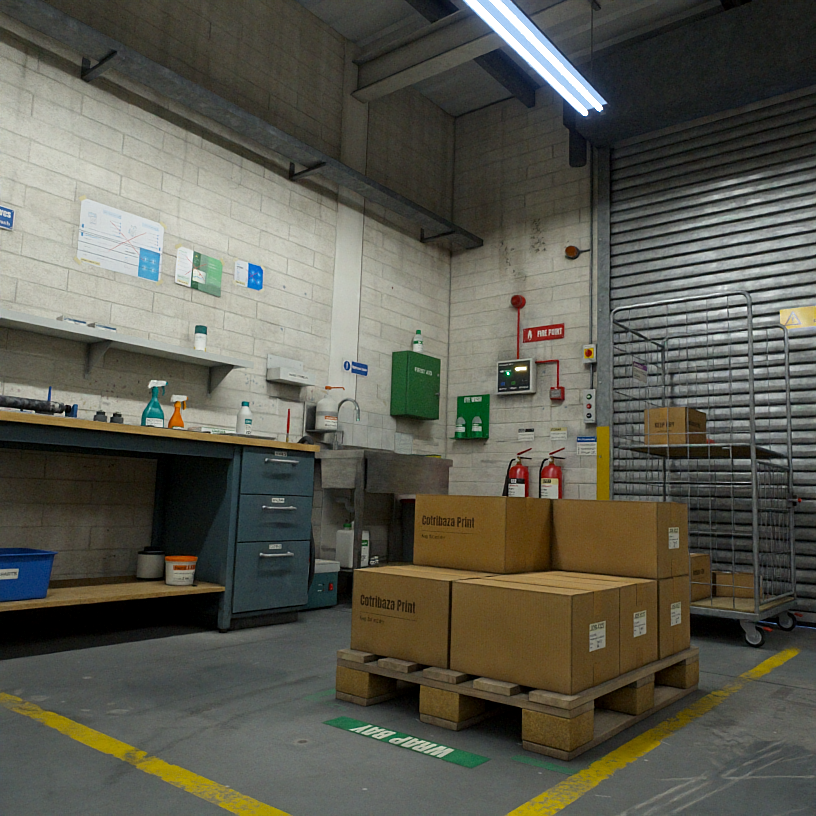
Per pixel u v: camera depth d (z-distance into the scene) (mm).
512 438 5413
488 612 2030
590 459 5010
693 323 4637
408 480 4573
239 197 4303
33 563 2716
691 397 4586
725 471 4412
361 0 4727
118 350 3655
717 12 4721
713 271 4592
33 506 3294
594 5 4086
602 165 5131
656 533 2378
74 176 3523
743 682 2687
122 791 1522
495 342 5610
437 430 5712
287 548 3576
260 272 4395
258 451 3467
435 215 5282
